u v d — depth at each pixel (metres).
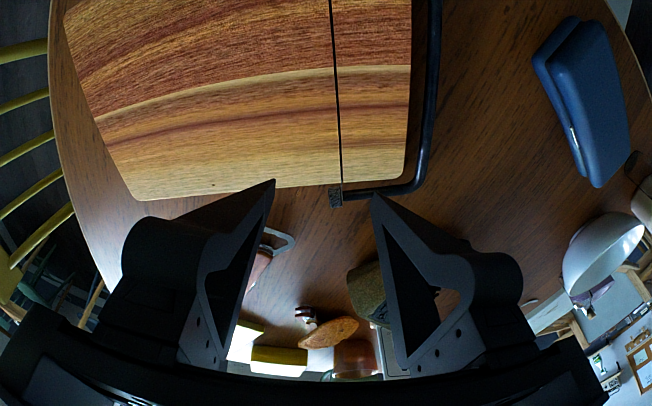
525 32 0.114
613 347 1.304
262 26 0.104
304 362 0.396
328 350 0.426
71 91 0.127
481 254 0.062
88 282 1.712
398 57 0.115
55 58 0.107
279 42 0.109
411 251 0.084
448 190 0.196
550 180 0.191
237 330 0.336
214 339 0.060
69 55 0.110
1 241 1.226
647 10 0.370
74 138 0.151
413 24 0.120
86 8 0.080
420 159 0.160
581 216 0.227
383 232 0.108
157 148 0.142
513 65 0.130
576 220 0.231
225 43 0.108
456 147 0.171
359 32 0.107
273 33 0.106
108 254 0.246
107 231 0.220
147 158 0.146
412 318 0.085
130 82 0.114
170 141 0.140
